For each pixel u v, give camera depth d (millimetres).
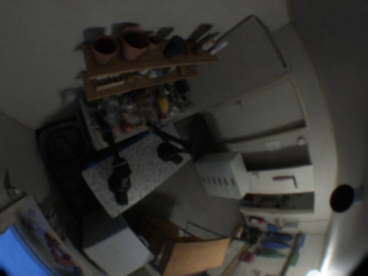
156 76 1090
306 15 641
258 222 2316
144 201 1801
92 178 872
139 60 723
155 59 794
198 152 2752
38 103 753
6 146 433
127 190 992
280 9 947
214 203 2541
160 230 1214
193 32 964
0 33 174
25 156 677
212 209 2454
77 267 343
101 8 431
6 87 383
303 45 1317
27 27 266
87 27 484
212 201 2531
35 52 394
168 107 1571
